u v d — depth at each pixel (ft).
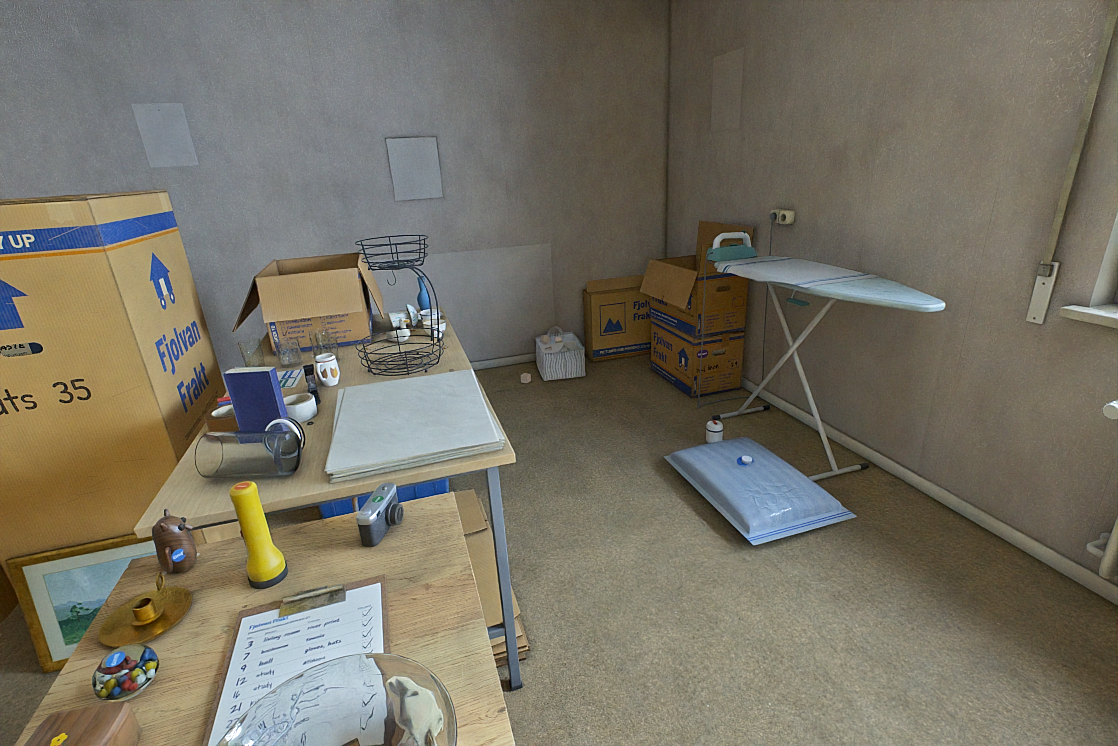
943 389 7.078
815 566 6.337
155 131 9.779
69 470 5.174
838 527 6.966
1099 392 5.479
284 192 10.691
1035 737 4.406
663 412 10.364
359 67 10.391
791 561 6.434
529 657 5.370
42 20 8.874
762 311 10.344
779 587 6.061
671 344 11.331
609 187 12.619
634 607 5.899
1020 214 5.908
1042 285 5.778
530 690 5.033
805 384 8.368
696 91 11.276
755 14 9.289
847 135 7.885
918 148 6.893
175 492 3.821
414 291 12.059
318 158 10.676
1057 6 5.317
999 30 5.826
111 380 5.035
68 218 4.552
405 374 5.699
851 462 8.384
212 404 6.614
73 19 8.980
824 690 4.882
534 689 5.040
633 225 13.101
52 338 4.793
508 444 4.227
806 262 8.672
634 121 12.296
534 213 12.294
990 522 6.716
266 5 9.671
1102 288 5.422
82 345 4.878
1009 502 6.498
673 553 6.669
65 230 4.572
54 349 4.824
